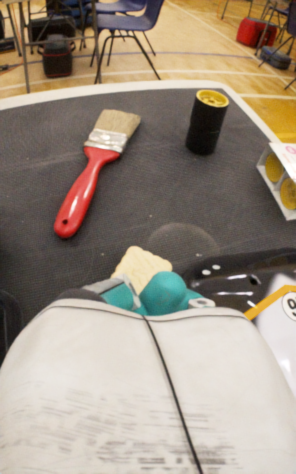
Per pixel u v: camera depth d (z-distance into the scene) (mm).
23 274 233
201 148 337
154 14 1482
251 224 291
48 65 1750
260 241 280
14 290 224
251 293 205
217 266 234
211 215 292
